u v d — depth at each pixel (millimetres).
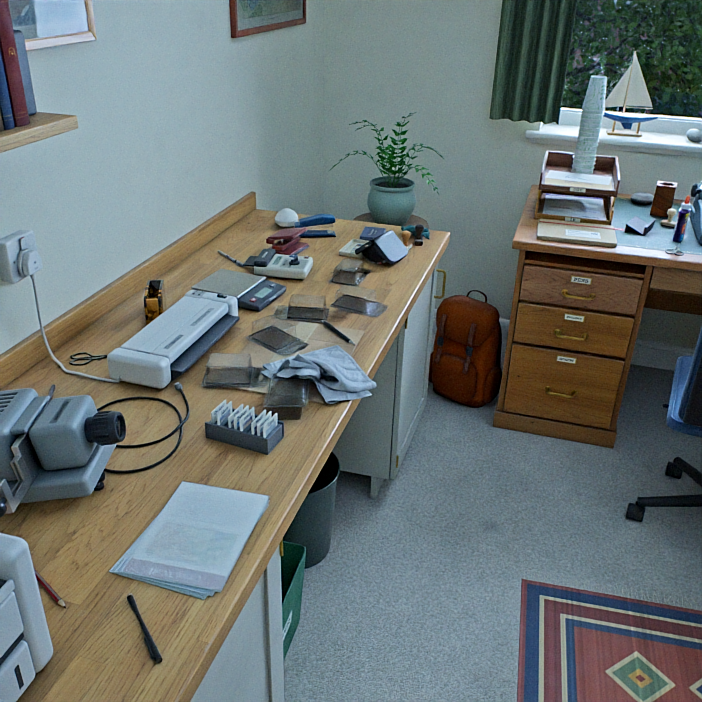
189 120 2096
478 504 2408
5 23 1101
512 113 2856
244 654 1225
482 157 3063
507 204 3121
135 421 1418
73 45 1579
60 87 1561
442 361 2854
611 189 2573
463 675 1836
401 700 1770
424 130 3082
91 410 1201
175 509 1192
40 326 1577
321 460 1350
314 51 2947
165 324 1639
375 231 2372
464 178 3124
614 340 2504
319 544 2113
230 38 2252
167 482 1260
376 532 2280
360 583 2094
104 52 1683
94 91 1671
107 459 1228
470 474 2546
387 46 2974
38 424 1144
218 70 2212
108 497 1222
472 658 1881
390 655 1882
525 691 1796
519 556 2204
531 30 2714
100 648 959
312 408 1475
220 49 2203
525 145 2993
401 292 1990
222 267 2112
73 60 1586
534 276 2484
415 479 2514
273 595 1303
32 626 882
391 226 2467
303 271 2025
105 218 1788
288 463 1315
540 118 2860
